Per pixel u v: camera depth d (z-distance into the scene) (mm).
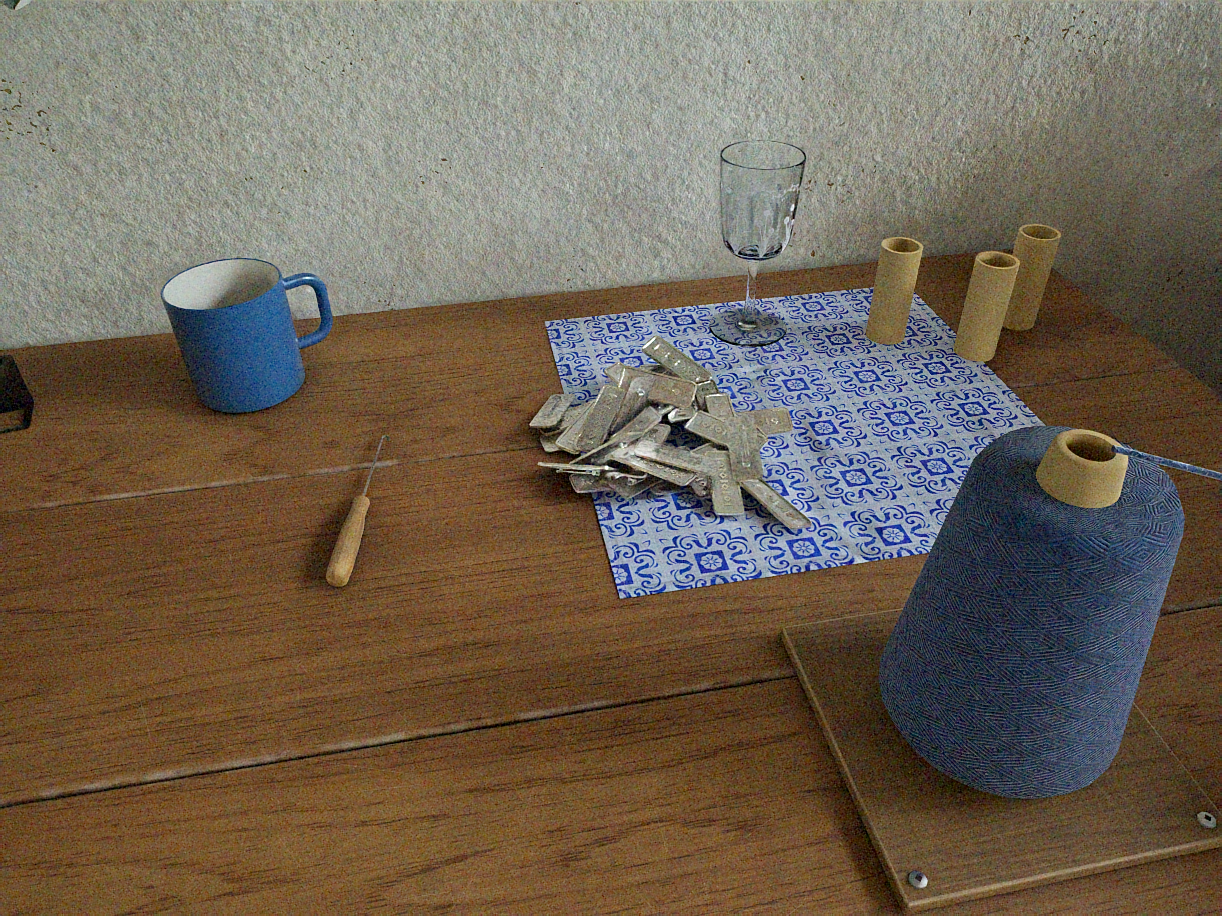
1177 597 529
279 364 683
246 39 689
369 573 553
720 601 531
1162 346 1054
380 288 830
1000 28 793
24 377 737
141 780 444
